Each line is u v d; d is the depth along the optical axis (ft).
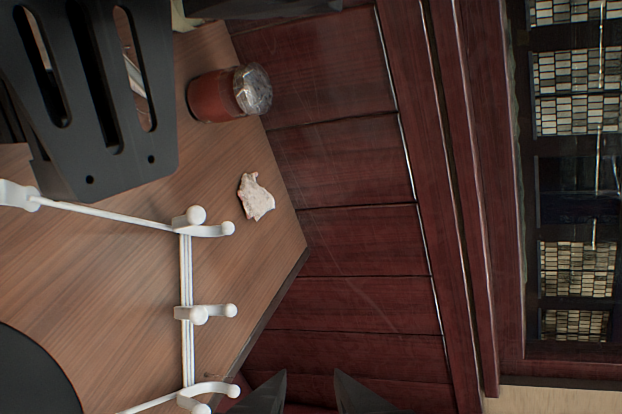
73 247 1.363
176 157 0.547
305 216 2.591
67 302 1.355
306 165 2.358
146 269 1.647
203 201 1.905
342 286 2.897
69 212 1.340
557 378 3.120
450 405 3.457
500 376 3.239
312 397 3.865
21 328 1.221
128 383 1.591
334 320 3.134
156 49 0.486
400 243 2.557
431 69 1.850
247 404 0.664
